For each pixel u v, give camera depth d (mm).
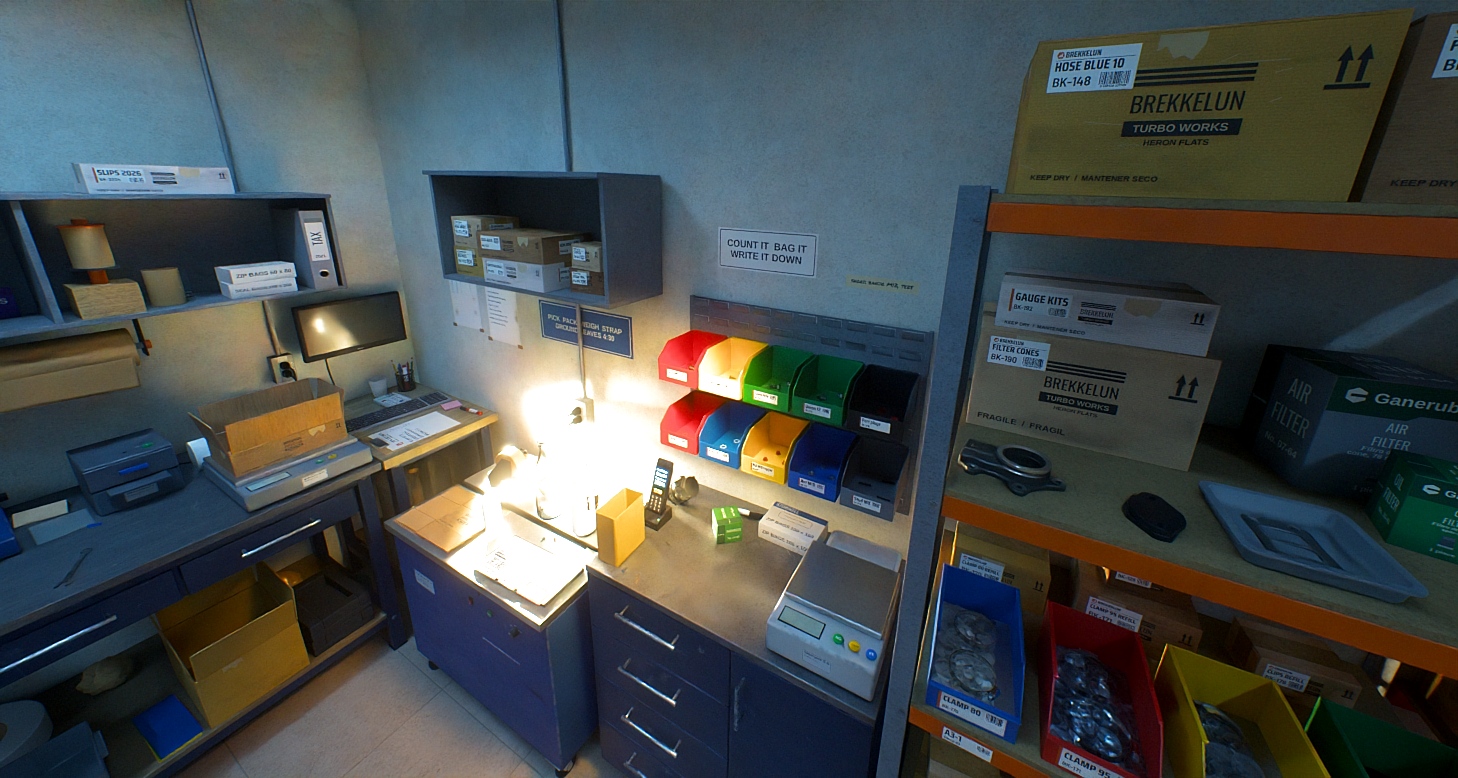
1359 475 760
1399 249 482
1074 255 1073
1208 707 870
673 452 1830
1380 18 532
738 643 1163
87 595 1273
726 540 1485
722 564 1405
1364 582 565
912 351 1280
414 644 2082
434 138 2109
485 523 1652
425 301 2452
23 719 1518
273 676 1694
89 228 1473
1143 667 842
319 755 1674
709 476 1767
